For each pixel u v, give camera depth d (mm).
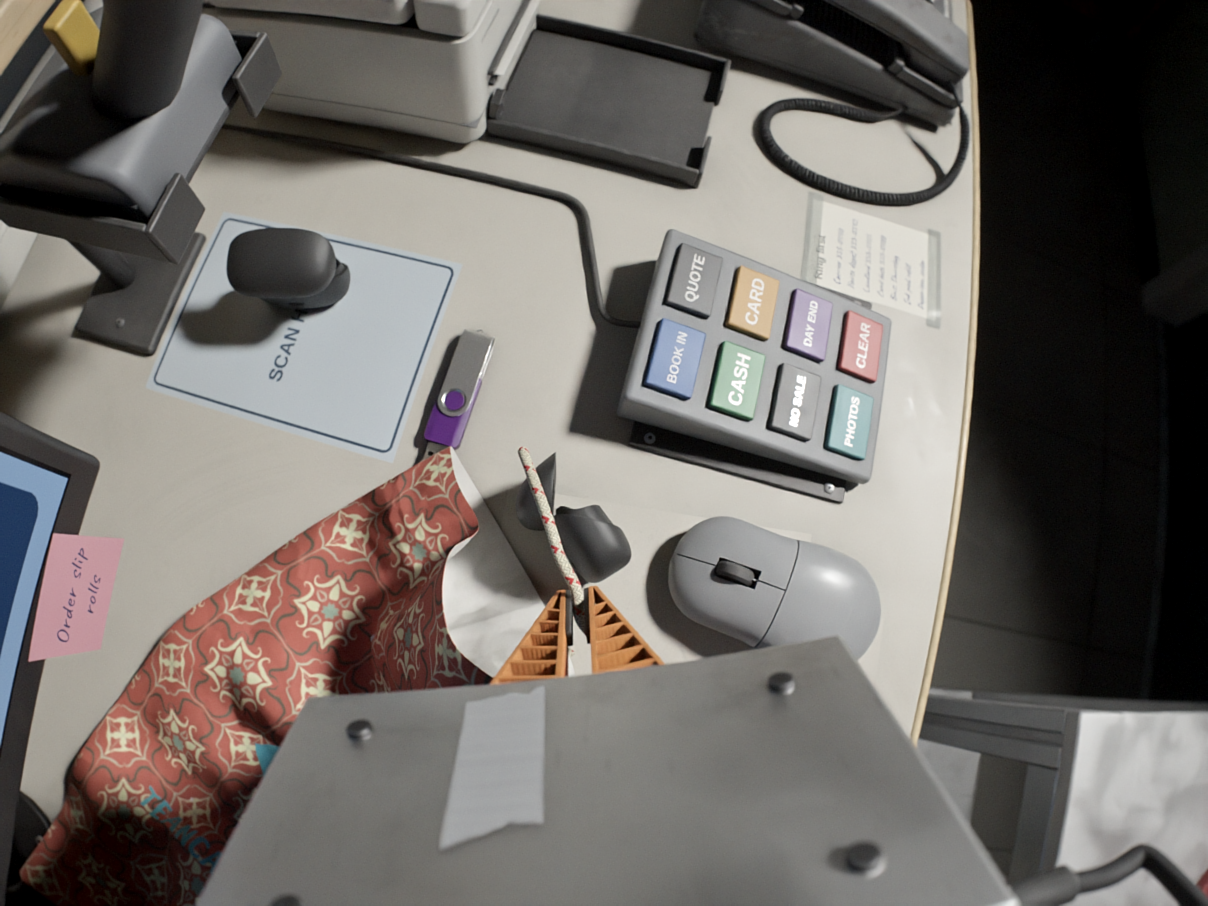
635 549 368
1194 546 1396
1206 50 1316
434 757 138
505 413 379
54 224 199
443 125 394
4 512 185
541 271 400
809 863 98
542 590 359
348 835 115
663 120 429
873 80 430
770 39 424
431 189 408
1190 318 1479
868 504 384
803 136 441
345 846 112
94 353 366
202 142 212
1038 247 1546
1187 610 1355
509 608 338
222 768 309
